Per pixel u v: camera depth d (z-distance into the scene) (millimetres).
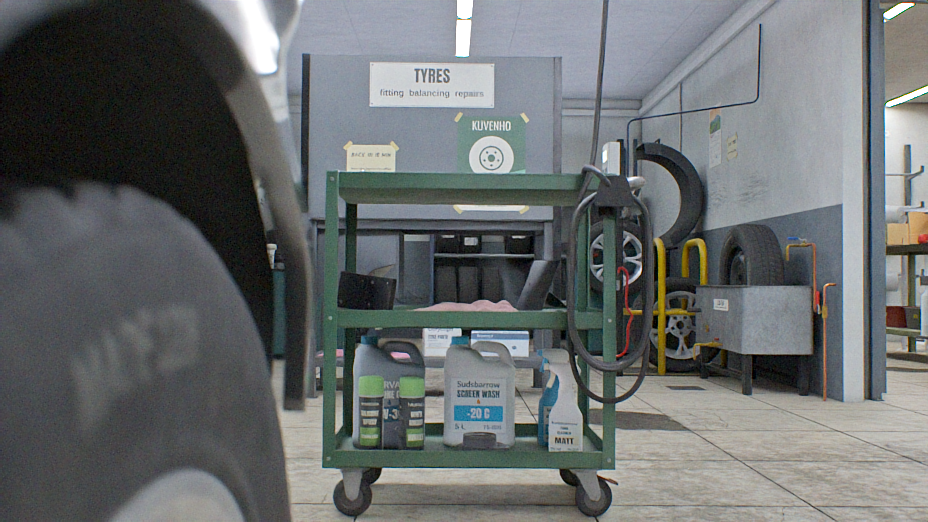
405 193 2286
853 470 2808
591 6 6118
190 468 342
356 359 2417
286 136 444
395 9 6225
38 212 227
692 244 5844
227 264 588
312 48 7294
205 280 351
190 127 491
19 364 199
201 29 290
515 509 2290
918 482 2645
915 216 6800
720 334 5024
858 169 4469
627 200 2087
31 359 204
